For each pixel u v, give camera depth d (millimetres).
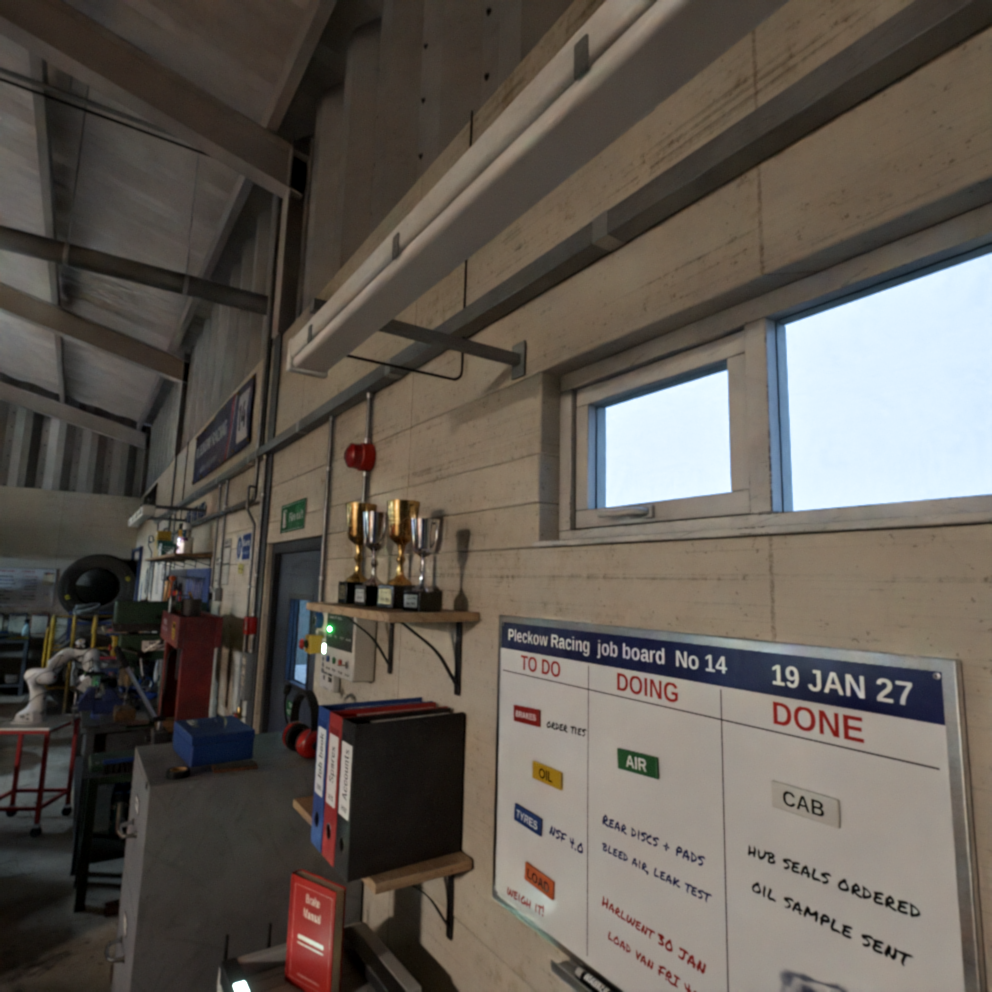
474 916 1423
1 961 3030
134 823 1841
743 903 866
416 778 1435
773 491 978
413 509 1641
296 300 3618
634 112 598
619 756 1075
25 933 3269
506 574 1452
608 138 633
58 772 5916
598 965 1076
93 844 3711
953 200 769
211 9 3133
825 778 791
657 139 1183
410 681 1800
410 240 878
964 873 663
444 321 1733
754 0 481
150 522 9124
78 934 3273
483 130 1766
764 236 967
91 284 6397
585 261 1297
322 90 3445
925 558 738
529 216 1525
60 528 10412
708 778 932
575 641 1206
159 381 8275
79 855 3598
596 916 1091
